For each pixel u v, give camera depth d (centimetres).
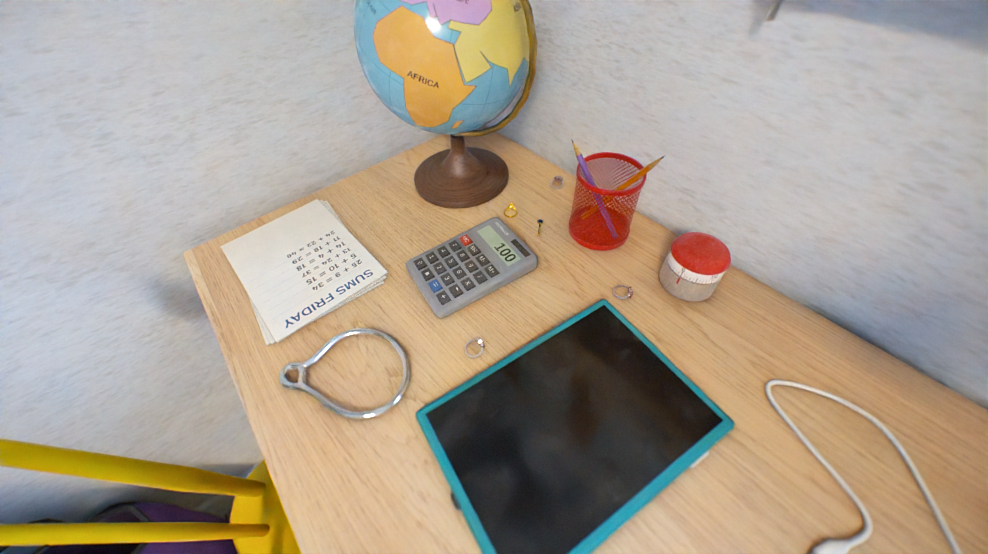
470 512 31.3
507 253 49.2
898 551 29.2
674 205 52.9
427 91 42.2
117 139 46.3
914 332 38.6
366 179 64.6
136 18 41.9
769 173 41.6
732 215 47.2
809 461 33.5
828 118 35.4
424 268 48.9
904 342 39.7
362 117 64.8
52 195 45.4
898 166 33.3
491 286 46.4
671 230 55.4
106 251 51.8
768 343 41.1
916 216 34.0
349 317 46.0
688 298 44.5
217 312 47.5
